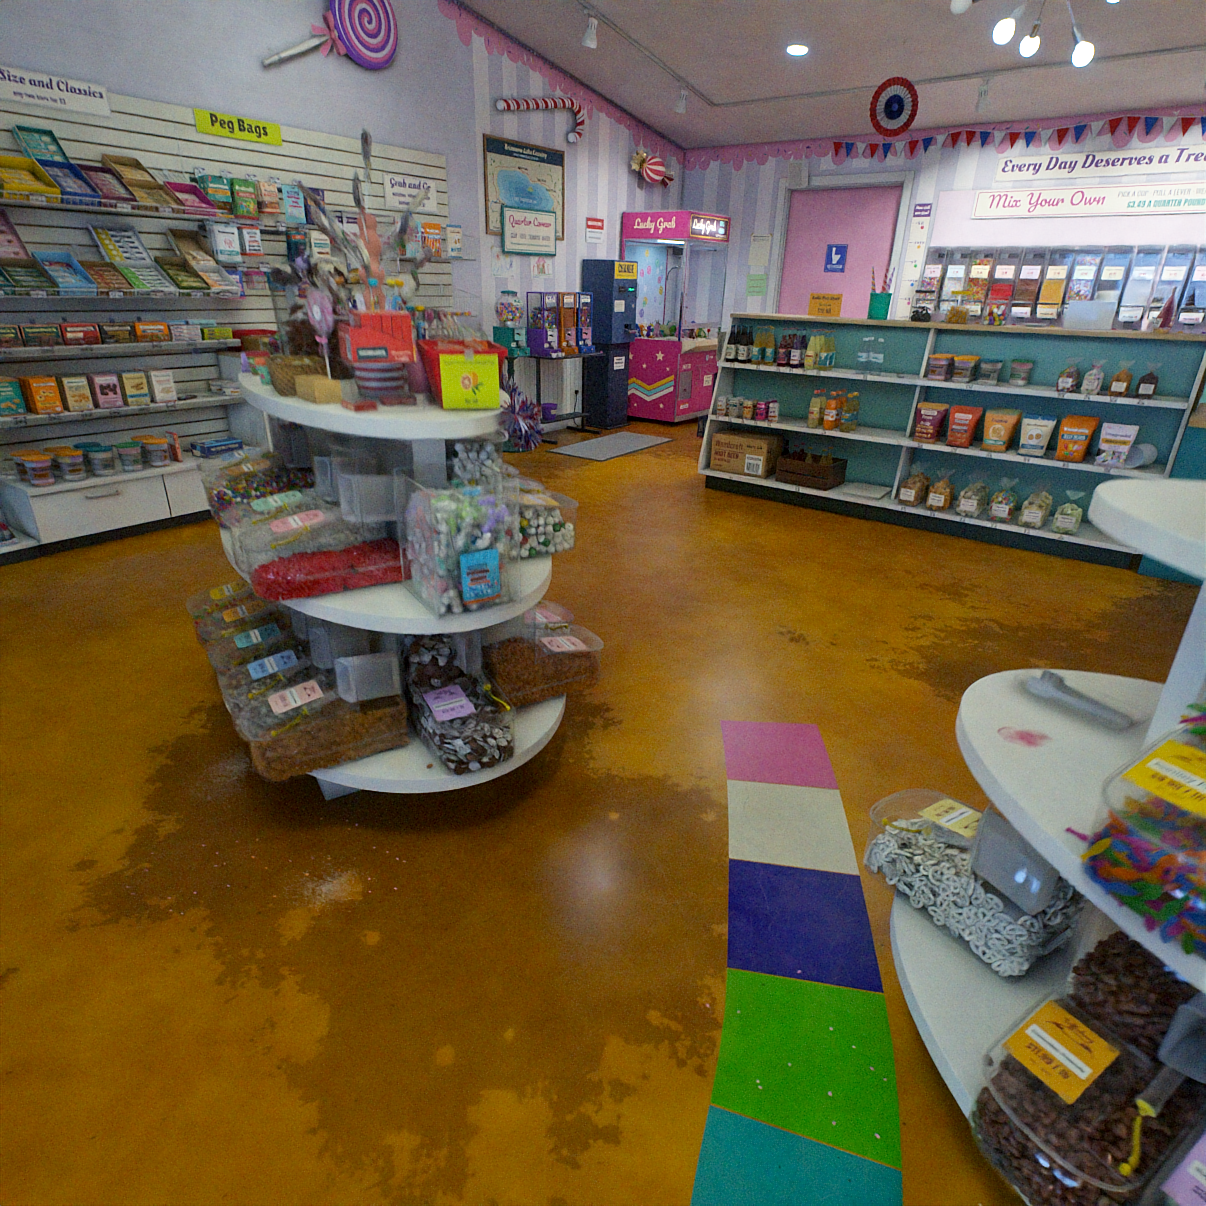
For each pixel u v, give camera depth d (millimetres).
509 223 6013
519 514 2017
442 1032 1458
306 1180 1220
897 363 4636
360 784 1840
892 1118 1333
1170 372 3884
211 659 2260
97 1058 1399
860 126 6500
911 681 2793
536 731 2025
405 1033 1455
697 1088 1371
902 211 6659
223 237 4181
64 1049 1414
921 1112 1345
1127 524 1046
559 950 1640
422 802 2084
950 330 4411
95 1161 1241
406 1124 1302
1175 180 5581
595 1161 1255
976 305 6306
